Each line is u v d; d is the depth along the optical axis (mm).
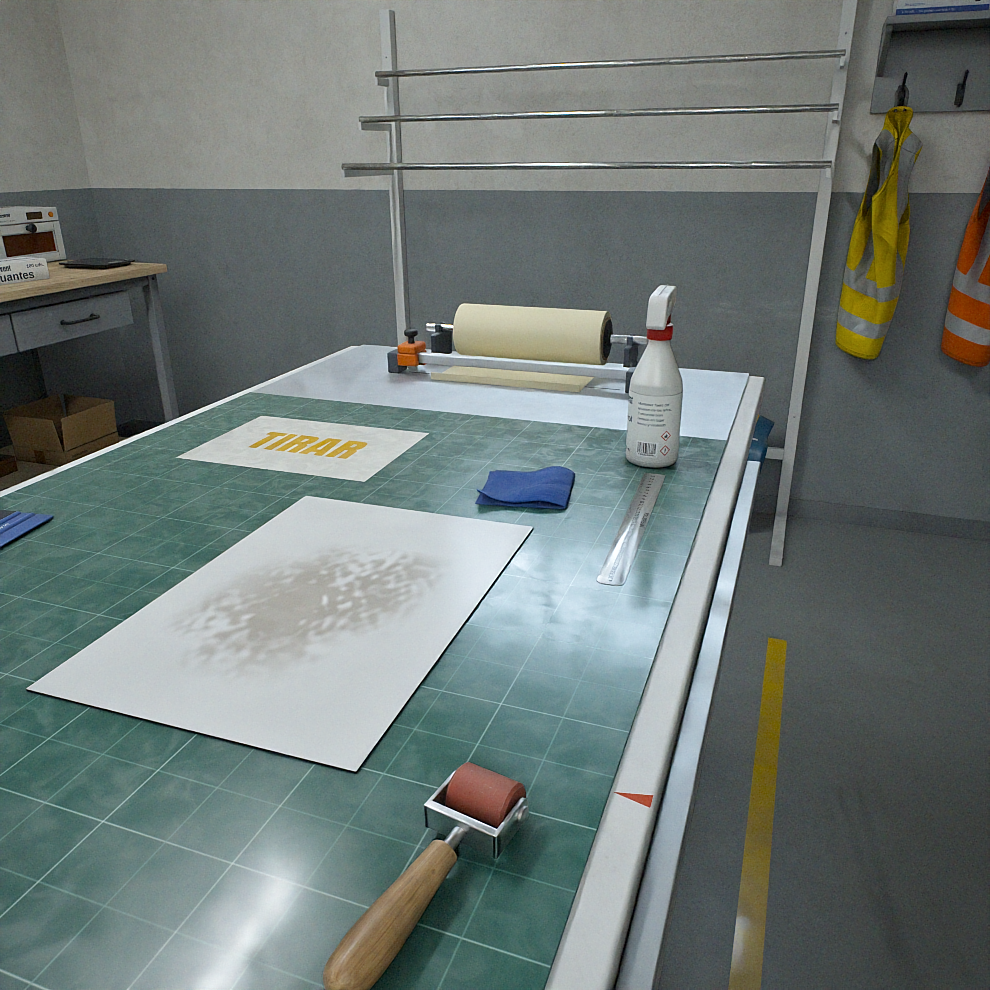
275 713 622
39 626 746
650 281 2953
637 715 627
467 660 690
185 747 591
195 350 3775
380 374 1591
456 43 2887
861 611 2444
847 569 2689
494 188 3026
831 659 2215
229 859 497
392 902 436
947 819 1682
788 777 1799
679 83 2691
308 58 3092
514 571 836
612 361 3109
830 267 2733
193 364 3809
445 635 721
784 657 2224
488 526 931
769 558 2767
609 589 800
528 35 2797
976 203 2463
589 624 741
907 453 2862
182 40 3242
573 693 646
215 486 1058
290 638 718
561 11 2735
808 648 2265
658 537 906
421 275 3252
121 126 3481
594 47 2739
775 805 1723
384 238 3250
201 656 694
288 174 3293
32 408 3252
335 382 1538
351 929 426
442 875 463
